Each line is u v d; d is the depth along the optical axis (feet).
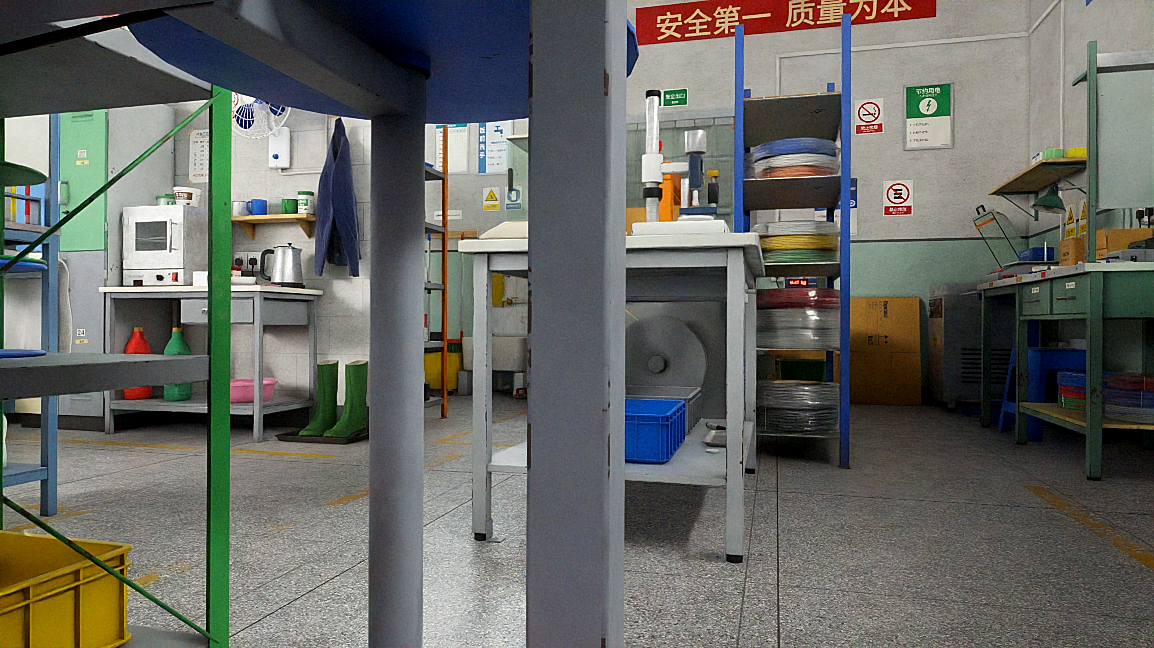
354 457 10.248
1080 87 14.199
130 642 3.228
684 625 4.574
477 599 4.989
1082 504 7.741
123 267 12.584
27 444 11.198
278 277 12.417
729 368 5.778
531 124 1.134
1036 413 10.835
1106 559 5.913
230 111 3.294
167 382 2.974
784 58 18.518
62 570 2.886
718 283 6.770
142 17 1.543
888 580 5.401
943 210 17.548
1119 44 12.589
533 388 1.131
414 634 2.240
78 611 2.959
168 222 12.339
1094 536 6.561
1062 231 14.999
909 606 4.902
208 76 2.445
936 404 17.087
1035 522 7.020
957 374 15.719
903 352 17.480
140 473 9.092
